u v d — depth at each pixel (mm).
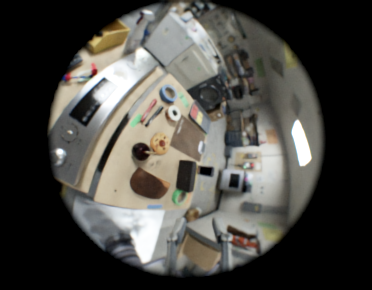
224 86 1549
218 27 1679
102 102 219
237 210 2421
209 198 2517
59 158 93
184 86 1875
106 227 222
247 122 4069
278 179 2003
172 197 423
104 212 248
